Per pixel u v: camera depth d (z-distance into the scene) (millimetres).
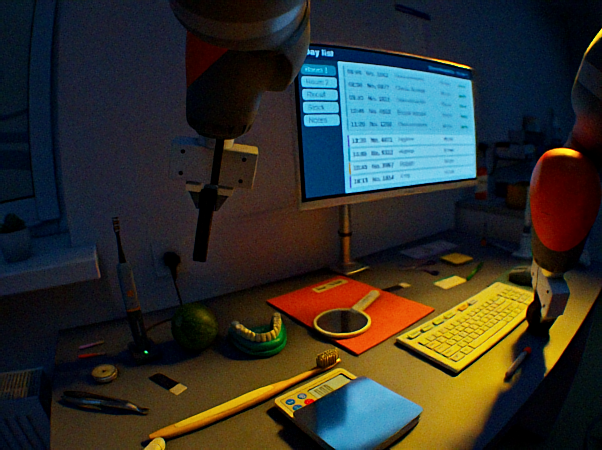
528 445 944
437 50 1213
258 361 596
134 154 738
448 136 805
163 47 727
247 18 240
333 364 563
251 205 910
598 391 1061
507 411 383
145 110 734
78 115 654
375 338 633
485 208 1255
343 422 401
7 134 722
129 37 679
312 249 1029
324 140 662
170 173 503
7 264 567
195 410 462
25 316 633
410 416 394
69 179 666
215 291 890
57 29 739
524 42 1667
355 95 676
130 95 709
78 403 433
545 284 502
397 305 758
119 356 598
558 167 393
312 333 684
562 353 474
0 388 553
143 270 785
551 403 933
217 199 540
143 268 785
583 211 381
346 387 474
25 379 566
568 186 383
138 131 734
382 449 362
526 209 951
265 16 243
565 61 2184
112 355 600
